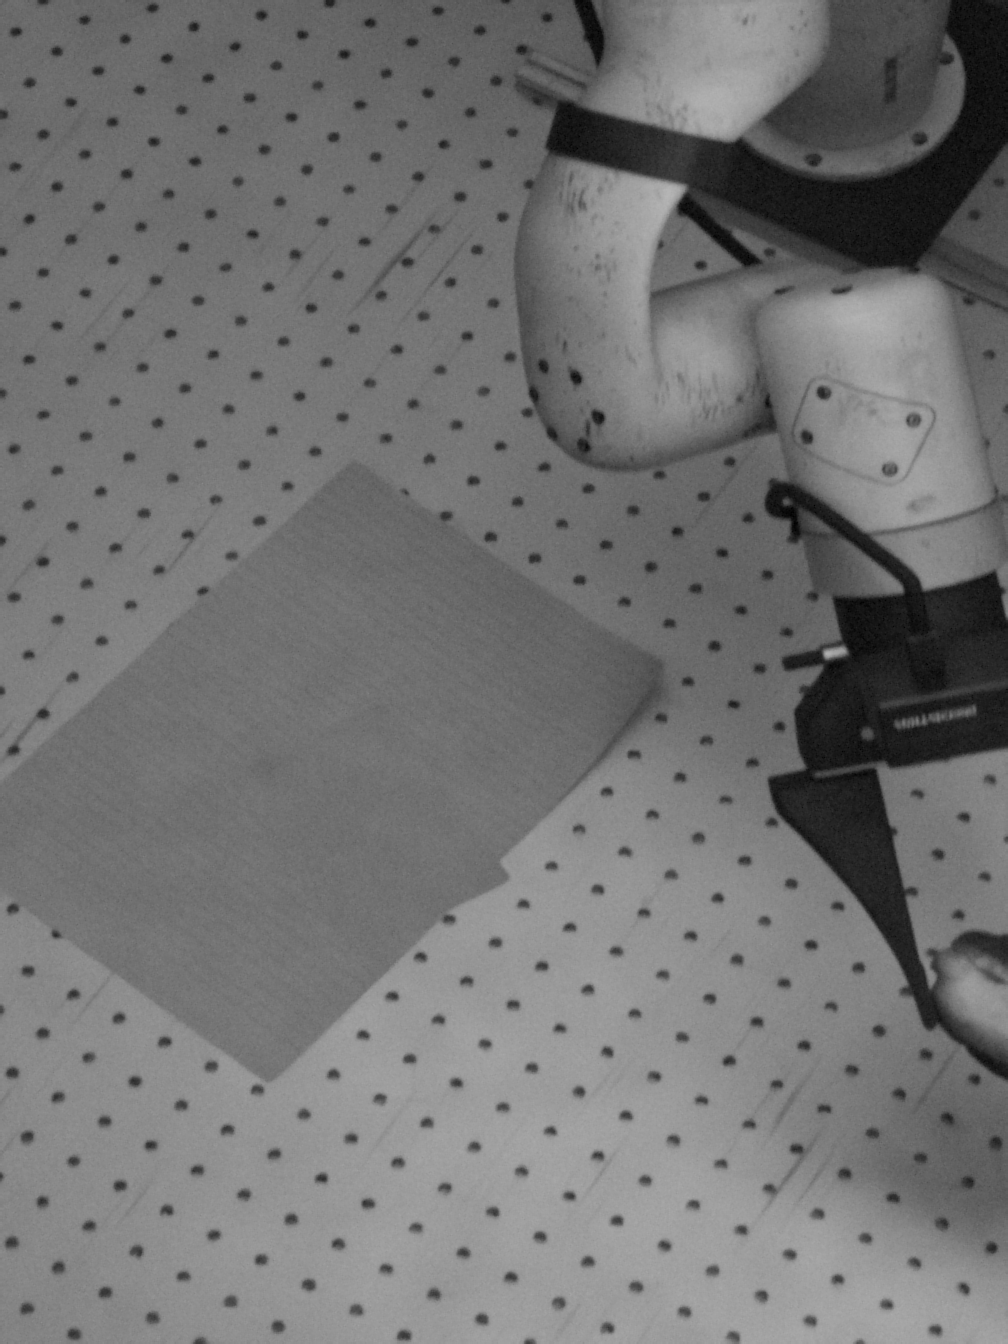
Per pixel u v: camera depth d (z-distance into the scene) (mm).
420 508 1928
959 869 1859
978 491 1459
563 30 2037
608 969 1837
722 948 1842
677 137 1427
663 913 1848
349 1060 1818
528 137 2012
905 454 1440
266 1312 1771
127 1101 1808
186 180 1999
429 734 1881
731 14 1424
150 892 1848
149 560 1915
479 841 1860
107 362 1957
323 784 1870
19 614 1903
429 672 1894
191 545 1919
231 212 1992
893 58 1873
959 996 1521
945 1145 1806
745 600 1912
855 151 1971
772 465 1941
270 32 2034
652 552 1921
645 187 1432
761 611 1910
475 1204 1792
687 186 1434
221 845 1858
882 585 1454
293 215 1992
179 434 1942
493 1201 1793
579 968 1837
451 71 2026
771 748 1882
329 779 1871
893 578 1452
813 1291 1778
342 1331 1768
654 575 1916
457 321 1969
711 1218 1791
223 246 1984
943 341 1443
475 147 2009
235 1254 1781
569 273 1448
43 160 2002
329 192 1997
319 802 1866
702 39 1428
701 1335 1770
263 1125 1805
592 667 1894
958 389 1450
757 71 1435
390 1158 1800
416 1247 1784
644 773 1876
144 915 1843
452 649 1899
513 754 1878
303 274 1978
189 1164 1797
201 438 1942
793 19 1435
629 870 1856
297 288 1975
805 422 1447
